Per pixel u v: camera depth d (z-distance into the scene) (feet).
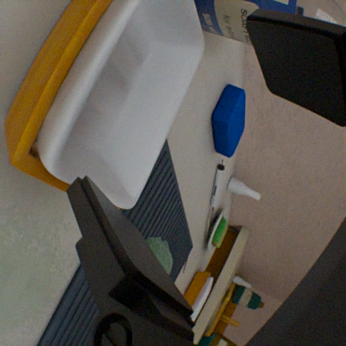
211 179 1.750
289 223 2.574
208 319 2.701
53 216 0.597
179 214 1.329
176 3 0.485
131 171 0.571
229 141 1.412
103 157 0.561
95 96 0.488
